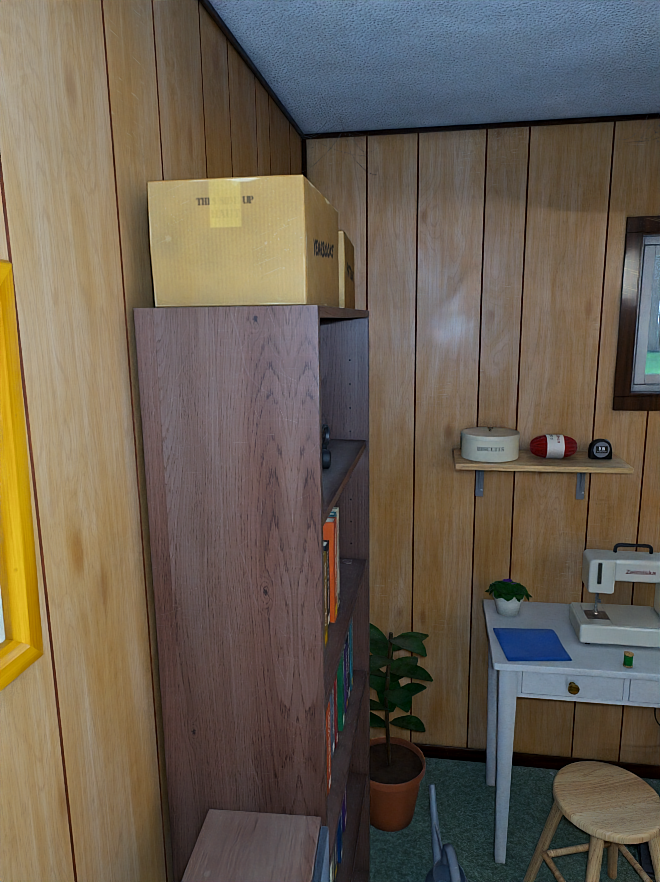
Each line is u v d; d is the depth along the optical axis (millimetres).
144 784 1089
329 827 1290
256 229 956
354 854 1641
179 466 1027
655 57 1614
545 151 2136
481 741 2591
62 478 830
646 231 2125
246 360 976
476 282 2250
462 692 2562
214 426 1004
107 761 962
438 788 2461
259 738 1102
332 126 2153
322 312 984
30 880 780
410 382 2354
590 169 2125
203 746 1123
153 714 1119
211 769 1130
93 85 888
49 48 787
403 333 2324
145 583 1080
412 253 2265
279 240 954
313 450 987
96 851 935
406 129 2179
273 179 940
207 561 1052
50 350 799
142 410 1018
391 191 2236
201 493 1030
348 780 1902
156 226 979
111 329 949
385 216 2255
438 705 2589
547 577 2417
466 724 2586
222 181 951
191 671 1097
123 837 1017
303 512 1009
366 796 1944
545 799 2399
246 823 983
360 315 1485
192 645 1087
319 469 991
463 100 1912
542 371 2274
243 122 1571
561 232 2176
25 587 707
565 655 1986
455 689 2564
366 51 1553
